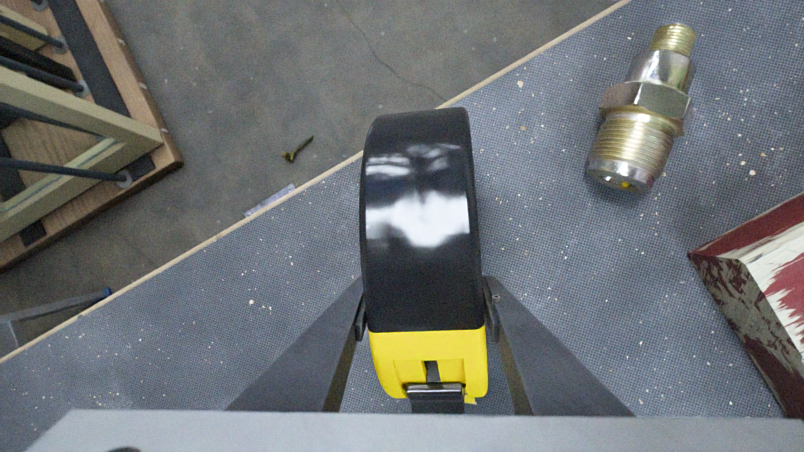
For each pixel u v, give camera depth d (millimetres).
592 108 215
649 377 210
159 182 1213
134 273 1220
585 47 216
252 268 239
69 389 253
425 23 1116
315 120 1153
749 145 205
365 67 1137
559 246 216
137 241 1220
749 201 205
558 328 216
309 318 234
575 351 215
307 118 1157
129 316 248
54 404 254
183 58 1208
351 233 231
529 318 118
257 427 51
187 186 1202
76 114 919
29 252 1236
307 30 1160
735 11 207
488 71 1093
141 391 247
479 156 222
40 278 1261
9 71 797
